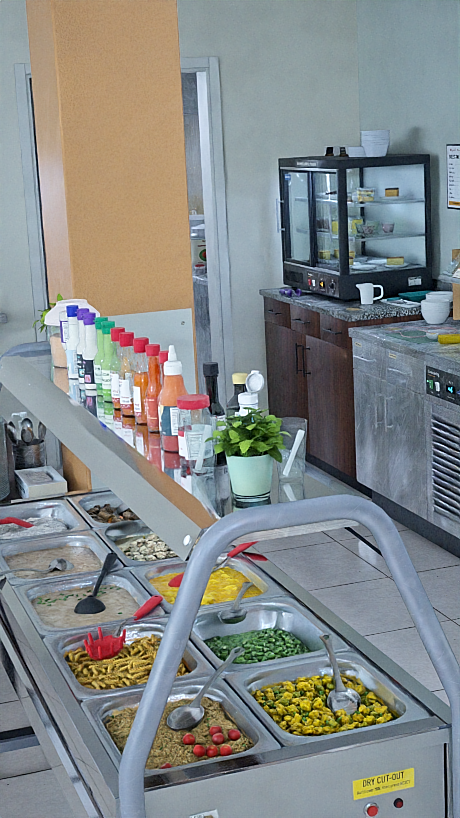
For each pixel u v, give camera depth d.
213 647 2.689
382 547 2.069
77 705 2.351
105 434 2.618
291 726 2.278
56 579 3.025
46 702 2.553
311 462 7.142
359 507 2.032
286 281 7.303
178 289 3.794
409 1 6.785
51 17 3.547
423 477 5.603
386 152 6.644
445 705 2.279
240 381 2.262
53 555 3.283
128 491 2.327
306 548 5.761
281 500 2.093
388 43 7.060
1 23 6.774
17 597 2.911
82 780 2.284
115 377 2.804
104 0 3.577
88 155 3.640
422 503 5.641
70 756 2.371
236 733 2.238
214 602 2.893
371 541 5.810
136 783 1.993
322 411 6.724
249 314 7.506
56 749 2.441
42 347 3.634
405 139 7.004
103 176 3.664
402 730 2.194
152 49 3.644
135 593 2.937
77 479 3.938
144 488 2.269
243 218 7.390
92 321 3.023
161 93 3.674
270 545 5.827
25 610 2.848
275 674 2.477
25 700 2.812
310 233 6.914
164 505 2.159
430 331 5.911
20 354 3.576
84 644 2.696
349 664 2.494
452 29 6.407
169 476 2.269
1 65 6.812
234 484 2.095
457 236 6.598
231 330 7.473
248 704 2.331
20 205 6.974
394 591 5.192
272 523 1.988
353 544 5.782
